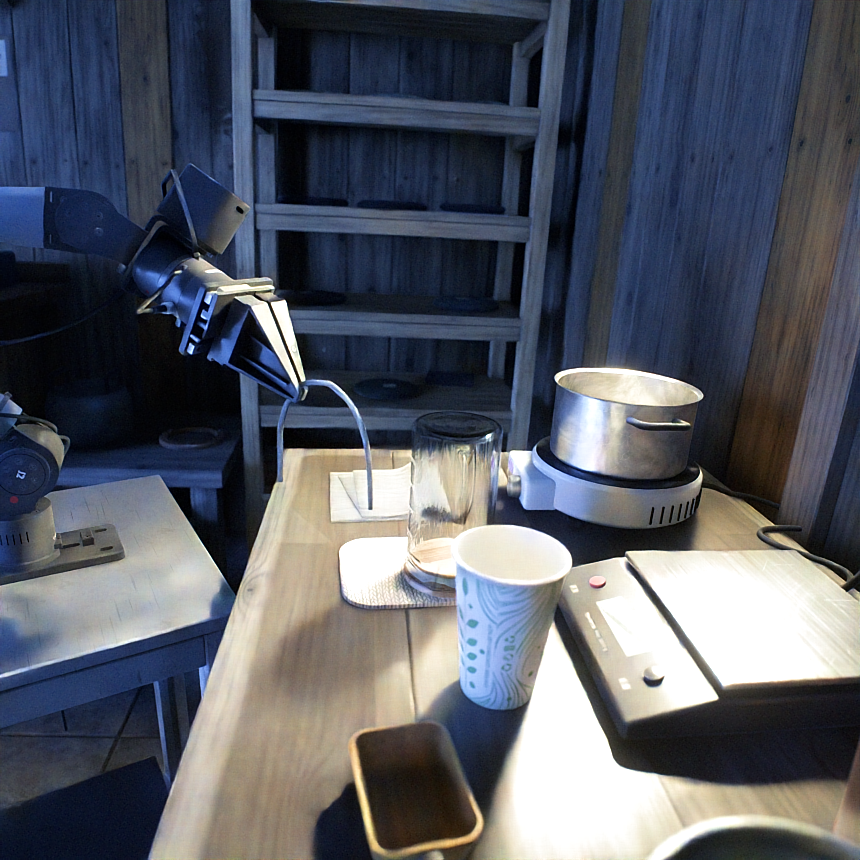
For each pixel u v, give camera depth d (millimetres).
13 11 1701
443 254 2023
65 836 813
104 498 825
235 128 1451
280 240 1965
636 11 1258
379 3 1400
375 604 550
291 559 620
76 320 624
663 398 796
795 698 415
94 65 1765
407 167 1930
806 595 519
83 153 1836
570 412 715
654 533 712
